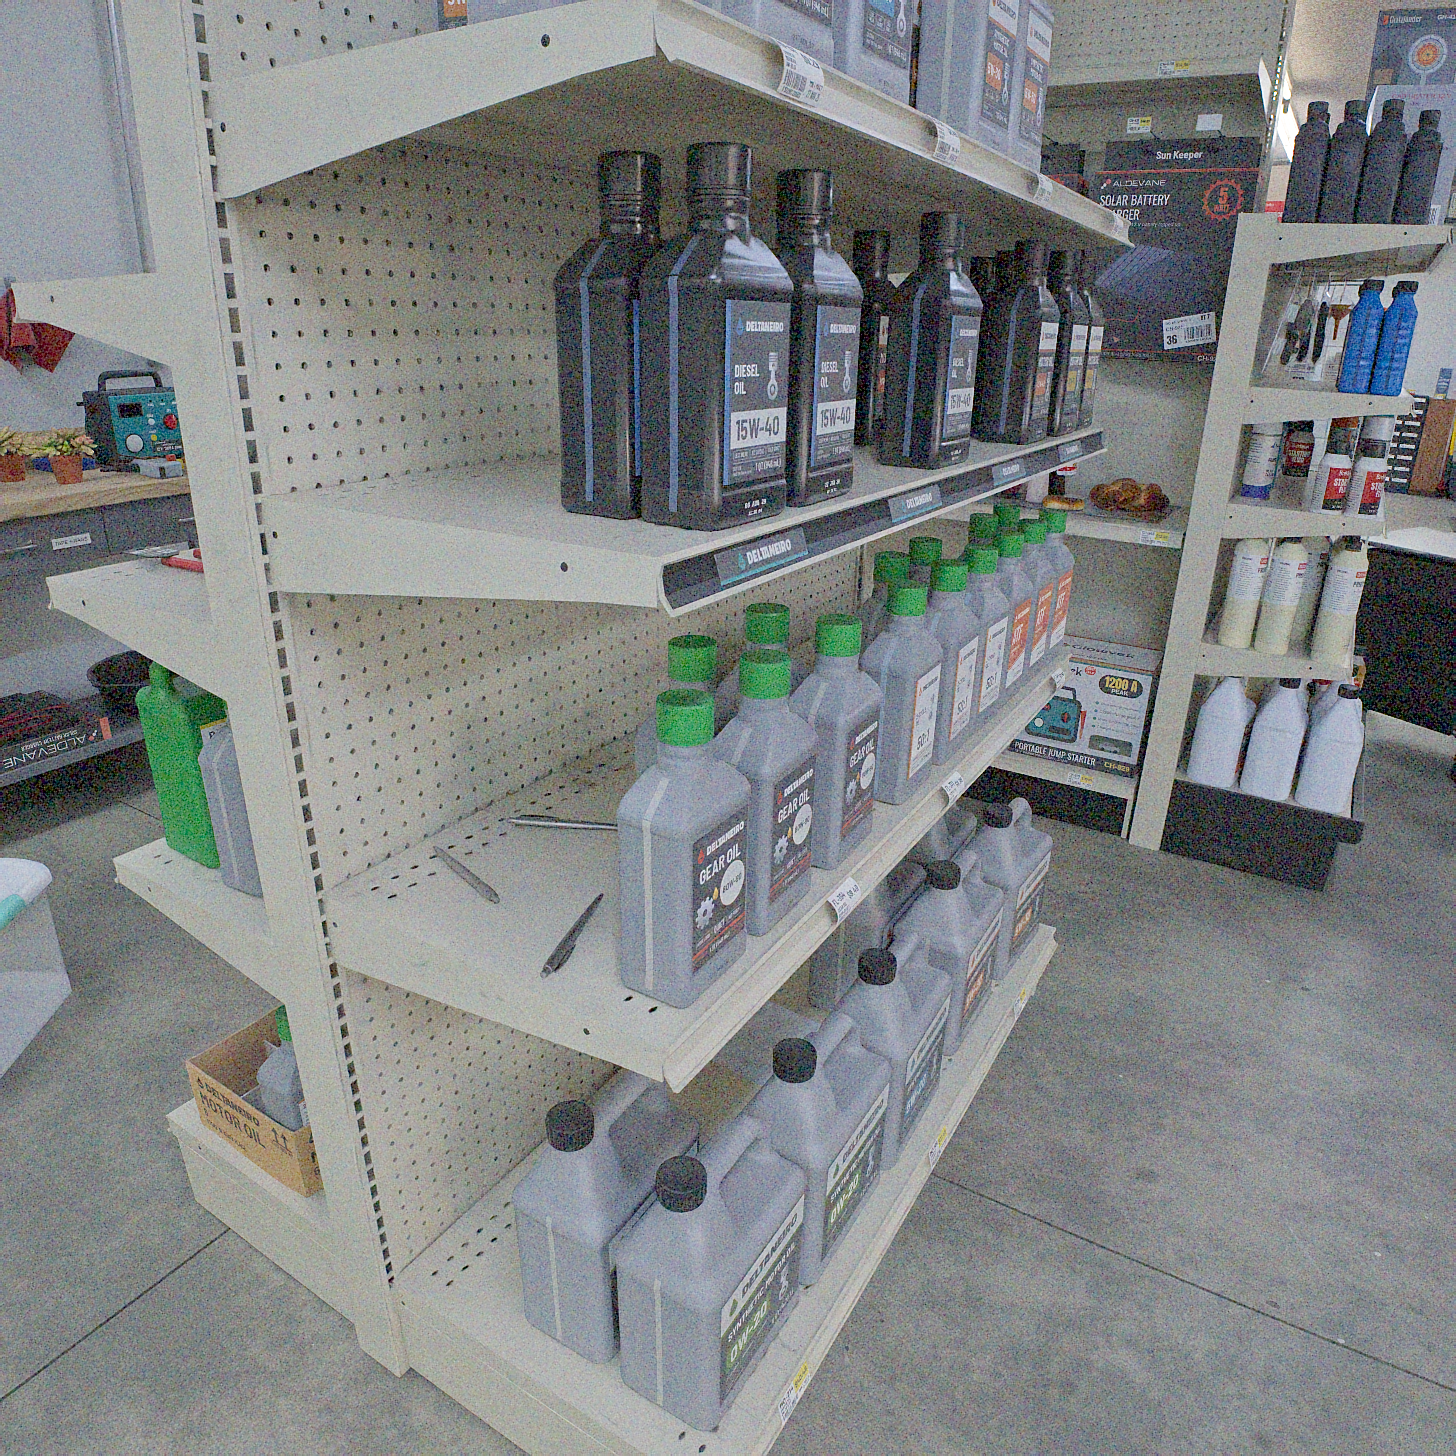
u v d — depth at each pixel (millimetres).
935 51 926
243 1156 1332
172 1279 1326
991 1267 1384
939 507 992
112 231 2679
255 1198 1310
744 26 565
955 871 1484
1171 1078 1748
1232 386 2110
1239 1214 1467
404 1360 1213
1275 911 2268
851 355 808
